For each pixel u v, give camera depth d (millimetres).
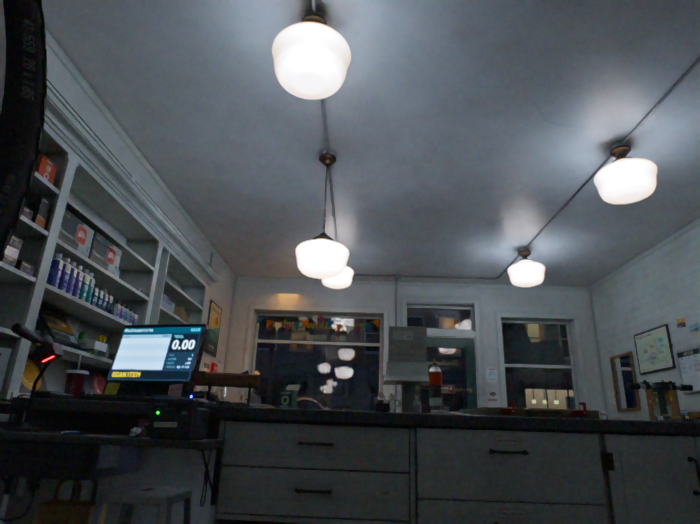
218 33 2729
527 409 1782
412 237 5477
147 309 3598
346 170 4123
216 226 5382
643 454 1697
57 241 2504
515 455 1708
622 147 3539
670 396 5083
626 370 5960
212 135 3697
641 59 2790
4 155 379
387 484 1693
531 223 5001
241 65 2967
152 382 2020
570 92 3085
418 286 7071
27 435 1518
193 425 1554
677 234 5056
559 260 6006
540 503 1668
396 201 4641
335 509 1669
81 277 2755
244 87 3160
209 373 1976
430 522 1641
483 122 3420
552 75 2947
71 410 1774
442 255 5991
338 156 3917
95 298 3001
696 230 4788
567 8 2479
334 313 7056
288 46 2334
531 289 7023
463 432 1738
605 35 2635
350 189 4445
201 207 4926
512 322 7006
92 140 2655
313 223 5207
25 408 1779
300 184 4389
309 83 2445
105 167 2881
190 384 1974
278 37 2391
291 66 2364
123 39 2794
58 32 2756
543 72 2926
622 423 1723
